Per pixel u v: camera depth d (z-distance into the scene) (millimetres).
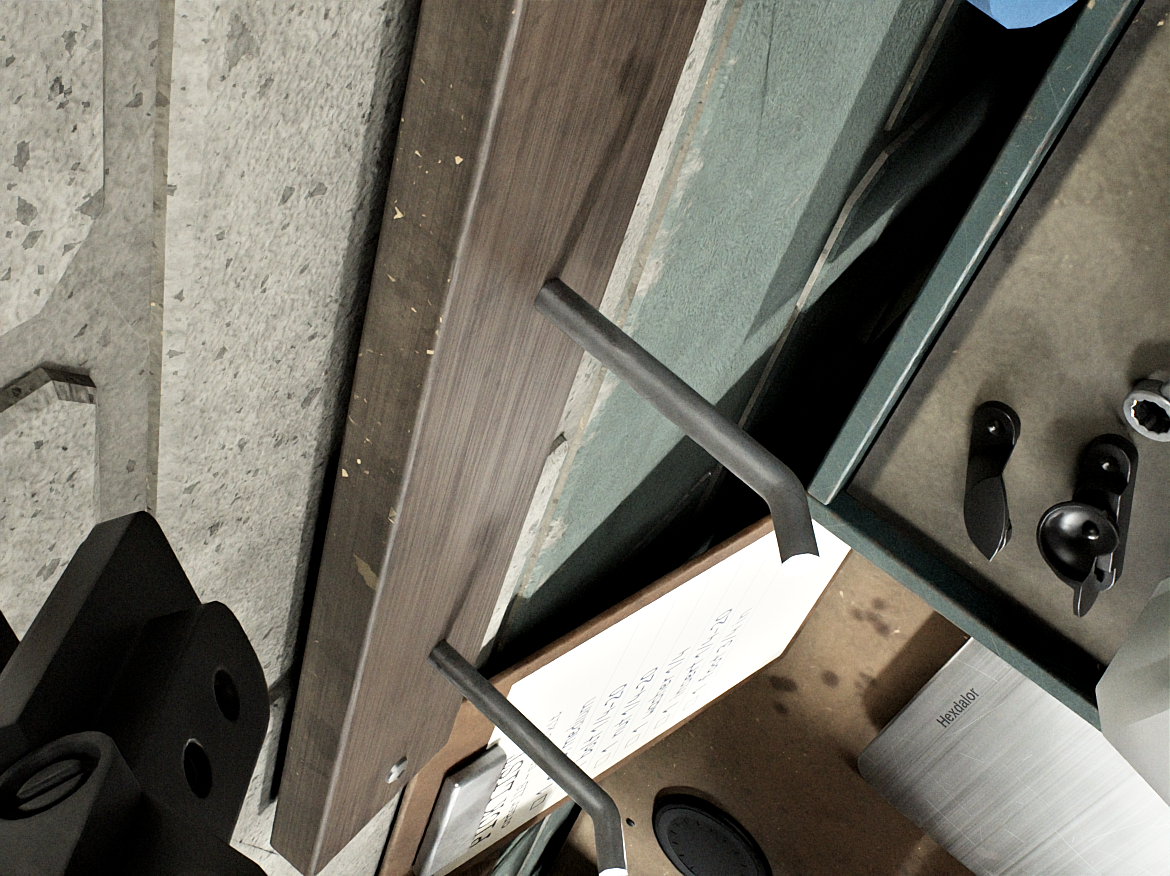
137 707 144
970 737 830
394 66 271
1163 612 491
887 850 978
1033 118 494
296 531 370
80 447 263
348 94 264
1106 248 518
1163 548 571
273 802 500
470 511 380
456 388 317
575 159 293
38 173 209
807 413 811
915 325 568
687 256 503
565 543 617
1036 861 852
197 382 284
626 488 646
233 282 272
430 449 327
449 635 440
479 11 241
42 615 150
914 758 868
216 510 325
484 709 429
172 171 239
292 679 447
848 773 959
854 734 934
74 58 201
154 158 237
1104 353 541
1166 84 475
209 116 235
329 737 422
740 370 689
